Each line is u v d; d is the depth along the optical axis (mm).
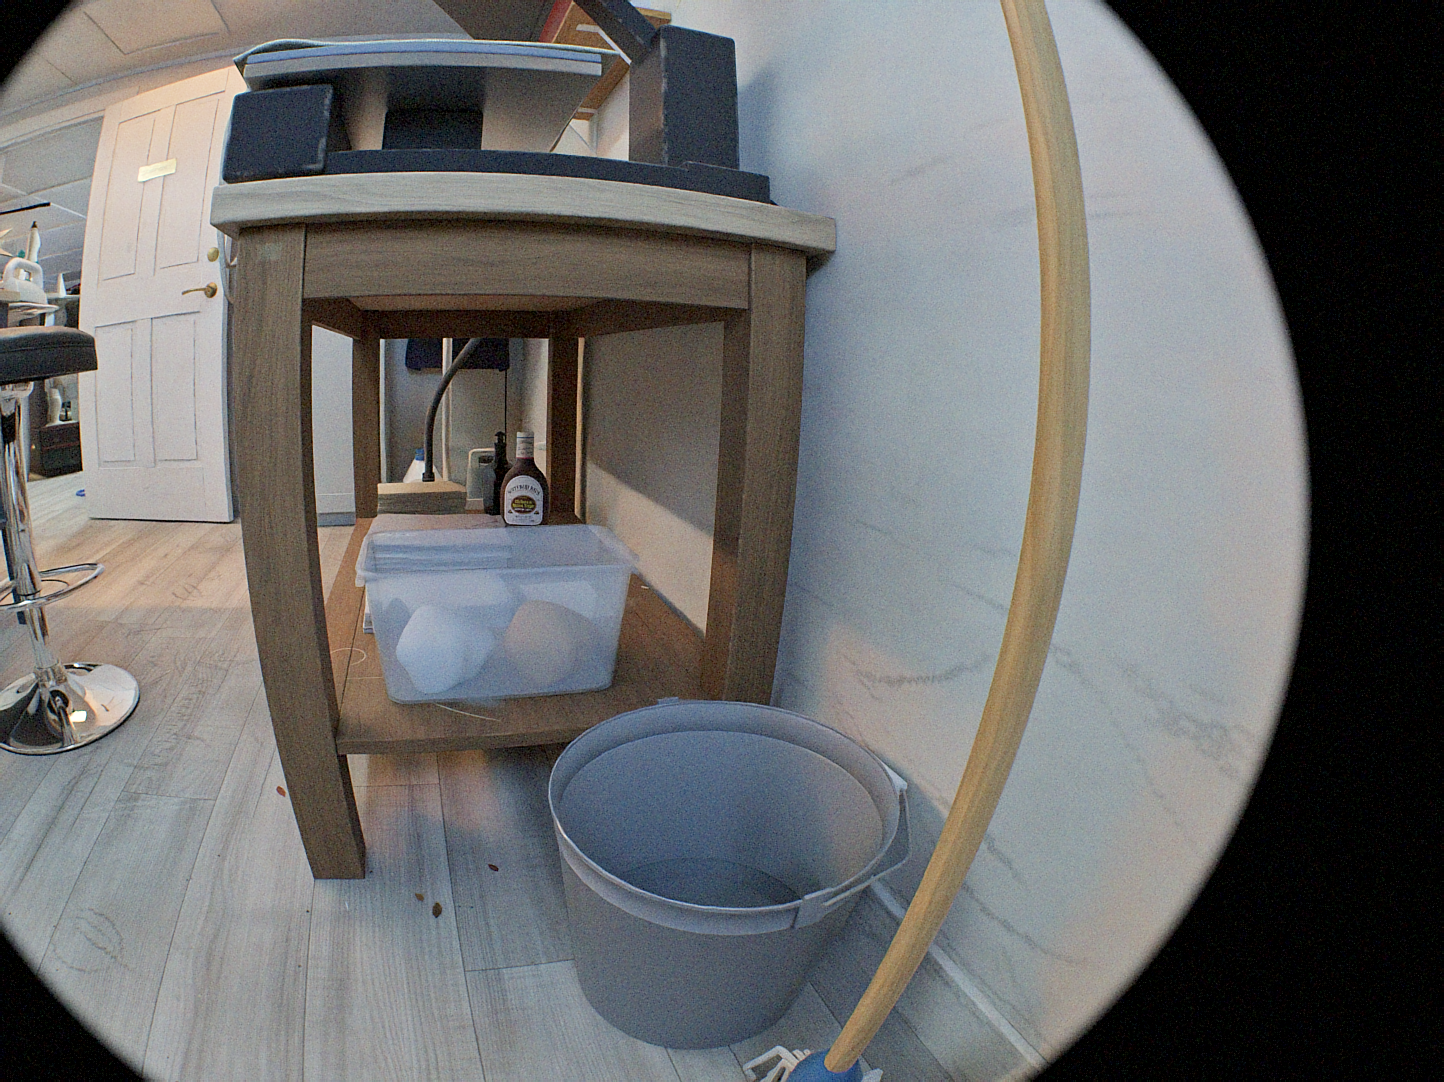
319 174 560
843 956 567
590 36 1088
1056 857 345
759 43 720
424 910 654
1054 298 197
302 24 2042
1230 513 234
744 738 674
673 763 683
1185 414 266
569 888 496
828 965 557
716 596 771
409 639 776
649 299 635
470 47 530
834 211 635
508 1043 469
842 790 588
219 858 671
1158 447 292
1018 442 425
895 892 535
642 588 1192
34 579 863
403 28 2255
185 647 1282
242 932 555
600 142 1519
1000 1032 323
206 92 1963
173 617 1438
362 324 1546
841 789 589
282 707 622
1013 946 360
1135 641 309
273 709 620
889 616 594
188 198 2079
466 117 663
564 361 1697
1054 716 378
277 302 539
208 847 687
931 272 503
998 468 449
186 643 1303
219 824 740
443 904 669
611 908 432
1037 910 348
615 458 1504
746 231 609
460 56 531
